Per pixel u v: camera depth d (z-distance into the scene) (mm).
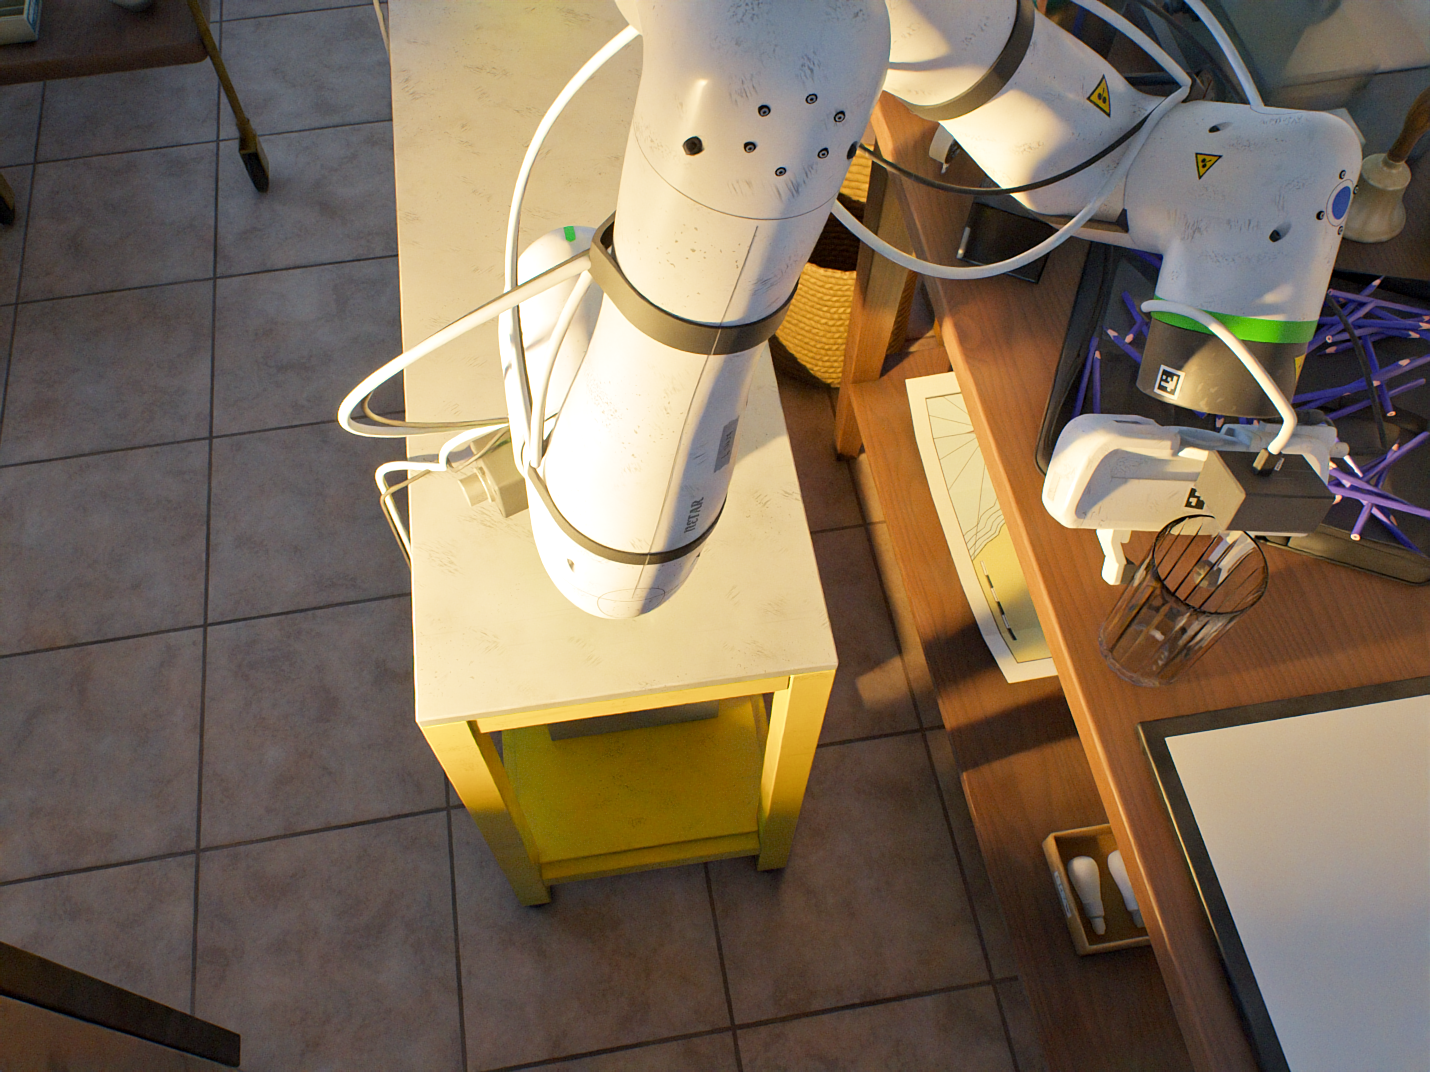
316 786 1718
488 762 1124
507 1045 1551
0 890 1654
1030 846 1446
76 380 2065
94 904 1643
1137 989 1368
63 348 2099
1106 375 1074
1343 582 990
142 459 1987
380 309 2133
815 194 548
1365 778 899
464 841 1677
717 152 520
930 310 2098
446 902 1638
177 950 1613
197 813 1702
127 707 1779
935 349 1804
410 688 1787
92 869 1666
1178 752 910
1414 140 1094
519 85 1365
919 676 1786
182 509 1940
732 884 1644
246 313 2132
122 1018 1146
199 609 1854
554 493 784
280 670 1804
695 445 705
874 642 1813
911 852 1662
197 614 1850
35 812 1706
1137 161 829
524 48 1394
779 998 1574
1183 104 831
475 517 1095
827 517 1919
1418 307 1119
